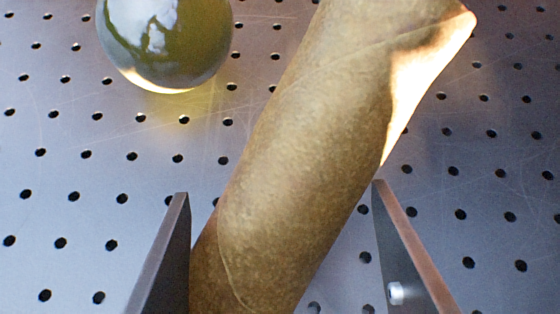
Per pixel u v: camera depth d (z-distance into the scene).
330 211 0.133
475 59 0.278
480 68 0.275
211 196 0.232
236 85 0.267
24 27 0.287
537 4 0.302
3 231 0.222
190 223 0.154
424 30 0.117
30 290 0.208
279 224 0.131
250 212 0.133
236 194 0.137
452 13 0.117
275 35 0.286
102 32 0.219
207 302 0.140
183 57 0.217
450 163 0.243
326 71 0.124
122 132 0.250
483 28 0.291
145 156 0.243
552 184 0.237
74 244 0.219
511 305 0.207
